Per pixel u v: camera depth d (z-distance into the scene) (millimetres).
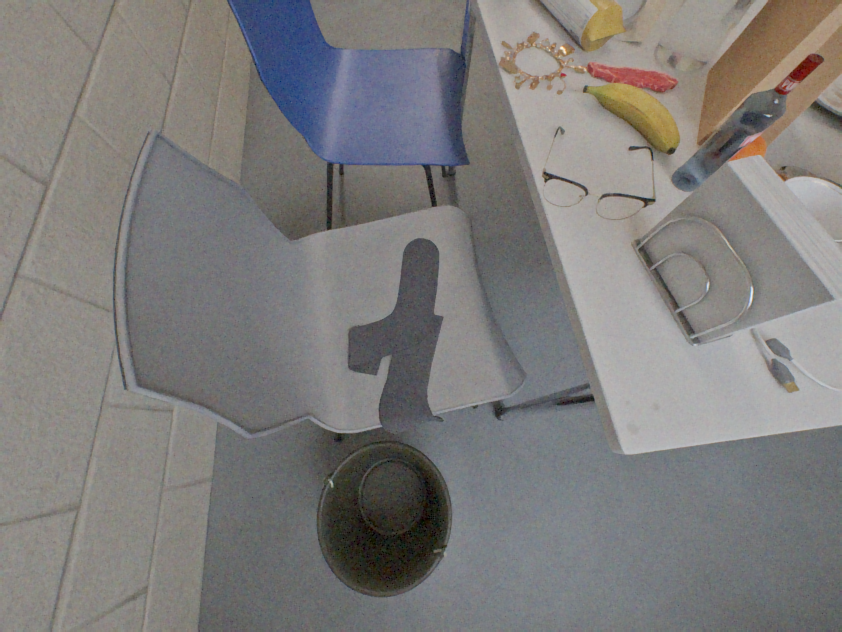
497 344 642
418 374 610
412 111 886
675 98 499
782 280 268
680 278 358
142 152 365
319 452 992
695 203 322
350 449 995
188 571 827
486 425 1019
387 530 915
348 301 685
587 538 911
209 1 1288
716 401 336
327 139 830
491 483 961
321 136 825
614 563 889
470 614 851
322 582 876
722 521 924
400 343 642
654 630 838
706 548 901
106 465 646
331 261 706
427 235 722
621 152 460
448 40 1712
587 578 878
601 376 346
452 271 702
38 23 617
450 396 590
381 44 1701
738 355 354
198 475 905
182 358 346
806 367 349
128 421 707
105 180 721
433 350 635
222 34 1365
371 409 588
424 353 633
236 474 971
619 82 504
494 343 642
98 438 639
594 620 845
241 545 907
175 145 403
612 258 398
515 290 1187
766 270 277
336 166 1402
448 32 1736
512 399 1048
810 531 915
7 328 513
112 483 654
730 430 326
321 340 644
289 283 643
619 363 351
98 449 635
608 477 966
